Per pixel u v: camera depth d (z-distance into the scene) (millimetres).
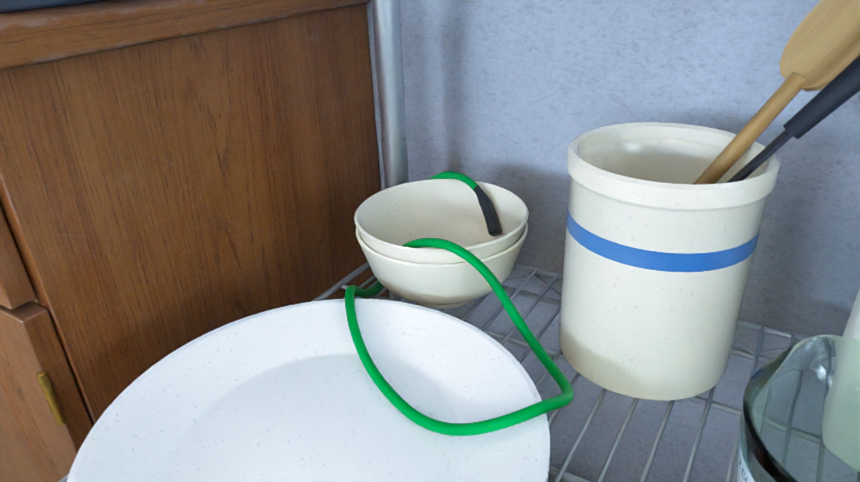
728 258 368
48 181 421
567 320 444
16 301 431
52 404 458
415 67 671
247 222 587
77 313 459
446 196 591
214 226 554
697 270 367
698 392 416
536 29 582
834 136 488
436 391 402
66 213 436
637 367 406
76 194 439
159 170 493
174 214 515
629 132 452
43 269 431
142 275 501
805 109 354
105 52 435
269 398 402
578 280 417
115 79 446
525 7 579
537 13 575
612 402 716
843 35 367
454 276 473
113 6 446
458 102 661
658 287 376
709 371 411
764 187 353
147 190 488
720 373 423
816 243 528
